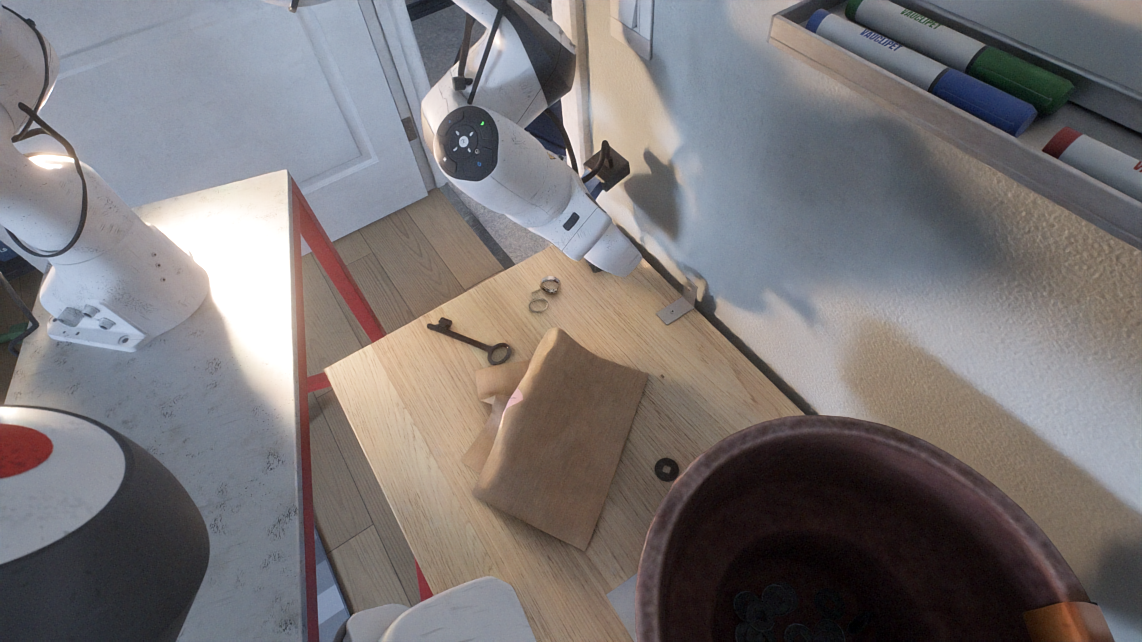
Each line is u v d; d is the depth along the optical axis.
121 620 0.133
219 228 0.934
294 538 0.636
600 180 0.704
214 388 0.757
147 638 0.138
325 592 1.358
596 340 0.767
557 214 0.639
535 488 0.629
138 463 0.156
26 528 0.125
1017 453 0.475
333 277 1.197
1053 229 0.364
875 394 0.588
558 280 0.799
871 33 0.332
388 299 1.867
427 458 0.687
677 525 0.432
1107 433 0.401
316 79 1.624
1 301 1.981
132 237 0.742
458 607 0.262
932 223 0.434
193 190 1.634
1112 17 0.280
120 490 0.145
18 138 0.631
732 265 0.689
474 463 0.675
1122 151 0.287
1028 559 0.402
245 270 0.876
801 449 0.476
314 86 1.634
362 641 0.241
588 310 0.796
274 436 0.710
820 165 0.497
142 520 0.146
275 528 0.644
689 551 0.502
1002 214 0.386
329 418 1.631
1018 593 0.418
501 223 2.030
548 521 0.619
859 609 0.548
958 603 0.465
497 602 0.276
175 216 0.958
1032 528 0.403
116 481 0.147
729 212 0.641
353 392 0.747
